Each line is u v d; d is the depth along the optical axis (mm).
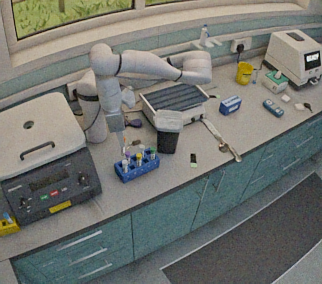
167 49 1467
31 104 1104
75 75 1280
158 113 1214
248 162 1553
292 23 1880
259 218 2100
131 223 1316
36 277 1219
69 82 1290
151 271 1798
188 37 1504
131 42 1341
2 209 1037
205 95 1382
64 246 1052
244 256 1893
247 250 1924
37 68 1155
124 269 1792
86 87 1065
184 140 1350
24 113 1066
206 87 1619
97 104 1133
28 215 965
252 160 1567
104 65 786
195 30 1492
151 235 1542
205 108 1502
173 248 1919
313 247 1931
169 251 1903
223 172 1342
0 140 967
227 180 1563
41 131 1008
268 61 1785
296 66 1595
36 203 968
